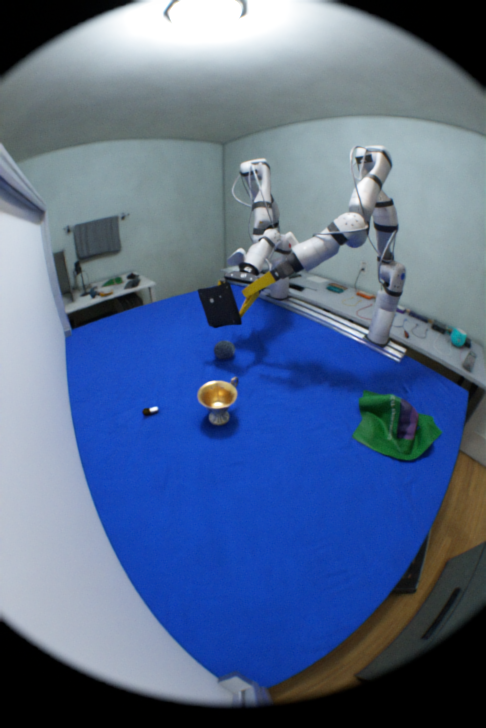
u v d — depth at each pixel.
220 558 0.296
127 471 0.445
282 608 0.200
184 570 0.269
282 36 0.287
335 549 0.291
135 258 2.495
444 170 0.819
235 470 0.465
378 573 0.220
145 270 2.646
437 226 1.110
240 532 0.343
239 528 0.350
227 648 0.126
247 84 0.863
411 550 0.236
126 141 1.681
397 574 0.201
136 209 2.215
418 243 1.305
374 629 0.304
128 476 0.434
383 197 0.537
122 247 2.331
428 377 0.689
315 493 0.405
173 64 0.538
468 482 0.884
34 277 0.540
